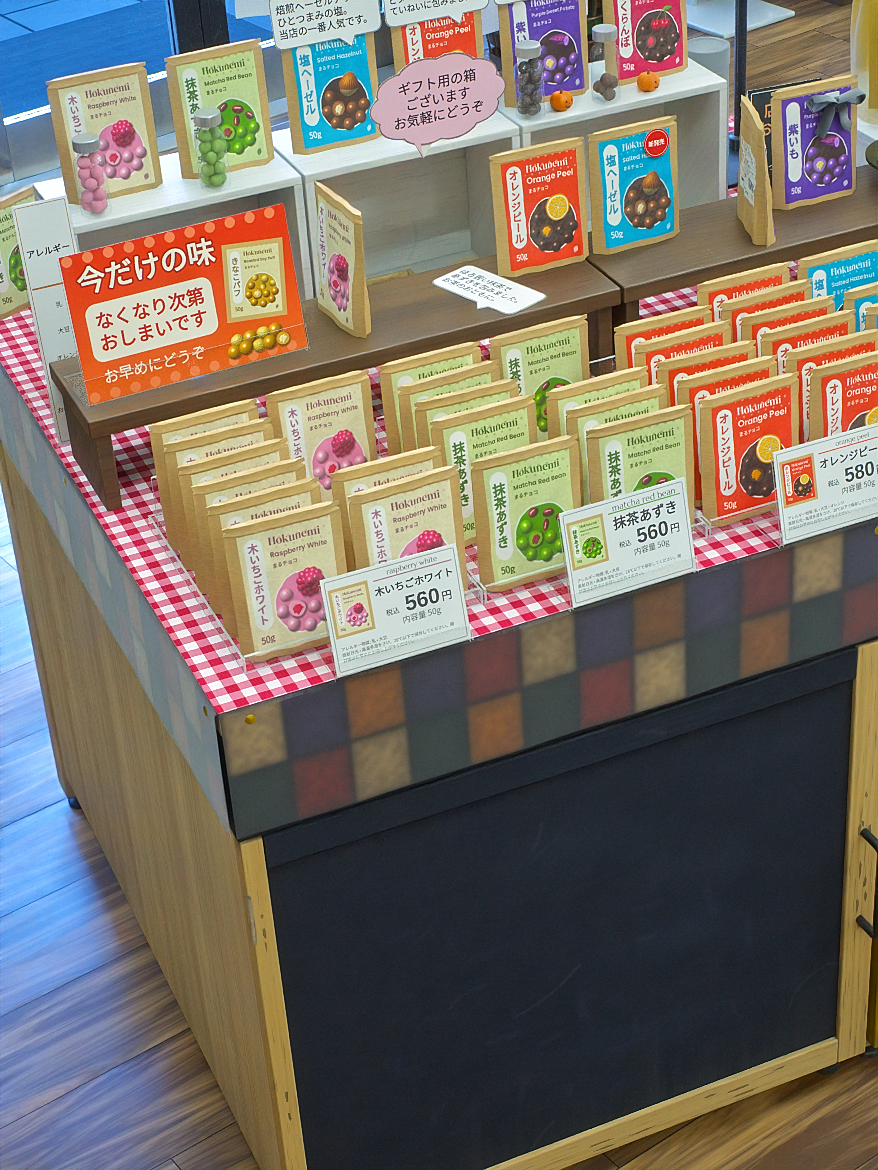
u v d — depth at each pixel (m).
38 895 2.662
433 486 1.807
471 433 1.891
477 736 1.868
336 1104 2.030
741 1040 2.220
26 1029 2.471
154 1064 2.414
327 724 1.797
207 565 1.846
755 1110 2.305
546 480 1.843
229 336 2.008
